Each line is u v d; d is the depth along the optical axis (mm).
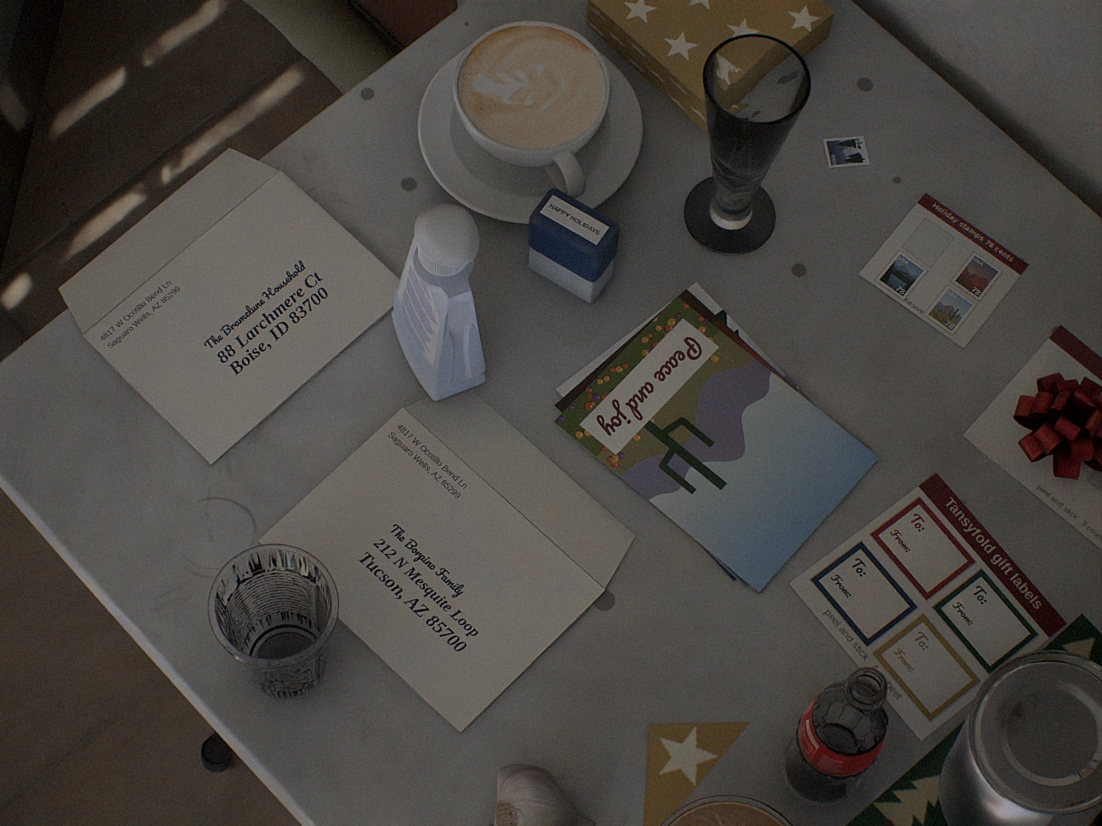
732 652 1422
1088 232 1561
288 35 2452
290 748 1387
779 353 1514
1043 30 1512
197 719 2155
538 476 1469
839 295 1534
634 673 1415
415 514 1453
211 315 1510
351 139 1577
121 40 2488
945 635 1429
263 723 1394
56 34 2467
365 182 1562
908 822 1376
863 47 1622
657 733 1397
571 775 1385
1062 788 1263
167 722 2153
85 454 1469
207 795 2123
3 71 2274
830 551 1453
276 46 2488
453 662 1411
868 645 1425
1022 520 1466
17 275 2357
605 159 1558
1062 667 1298
